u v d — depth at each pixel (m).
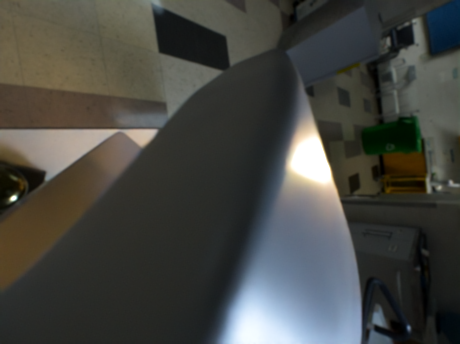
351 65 1.823
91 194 0.069
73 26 0.961
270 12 2.138
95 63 1.012
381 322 0.985
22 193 0.246
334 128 3.143
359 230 2.180
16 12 0.833
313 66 1.946
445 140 4.531
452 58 4.308
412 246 1.723
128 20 1.136
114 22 1.086
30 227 0.054
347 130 3.555
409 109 4.900
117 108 1.066
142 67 1.171
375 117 5.089
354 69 4.123
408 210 2.145
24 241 0.052
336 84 3.344
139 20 1.179
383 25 2.105
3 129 0.297
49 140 0.330
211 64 1.530
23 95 0.829
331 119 3.085
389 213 2.269
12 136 0.302
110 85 1.051
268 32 2.085
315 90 2.766
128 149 0.091
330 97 3.122
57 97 0.902
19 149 0.306
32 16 0.865
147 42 1.202
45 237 0.056
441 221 1.974
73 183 0.065
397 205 2.206
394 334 0.793
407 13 1.965
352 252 0.064
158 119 1.214
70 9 0.958
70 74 0.940
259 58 0.053
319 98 2.838
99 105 1.011
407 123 3.589
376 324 0.848
